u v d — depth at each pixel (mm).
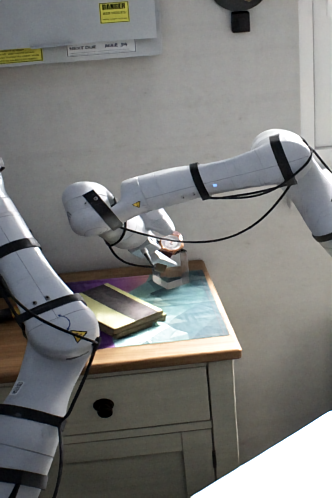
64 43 2164
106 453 2287
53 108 2342
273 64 2388
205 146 2444
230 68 2374
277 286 2636
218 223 2533
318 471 2134
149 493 2367
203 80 2375
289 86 2417
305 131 2605
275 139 1979
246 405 2777
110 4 2146
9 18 2122
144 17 2170
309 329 2707
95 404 2220
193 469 2347
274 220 2556
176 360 2193
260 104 2423
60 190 2427
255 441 2835
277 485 2097
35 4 2119
